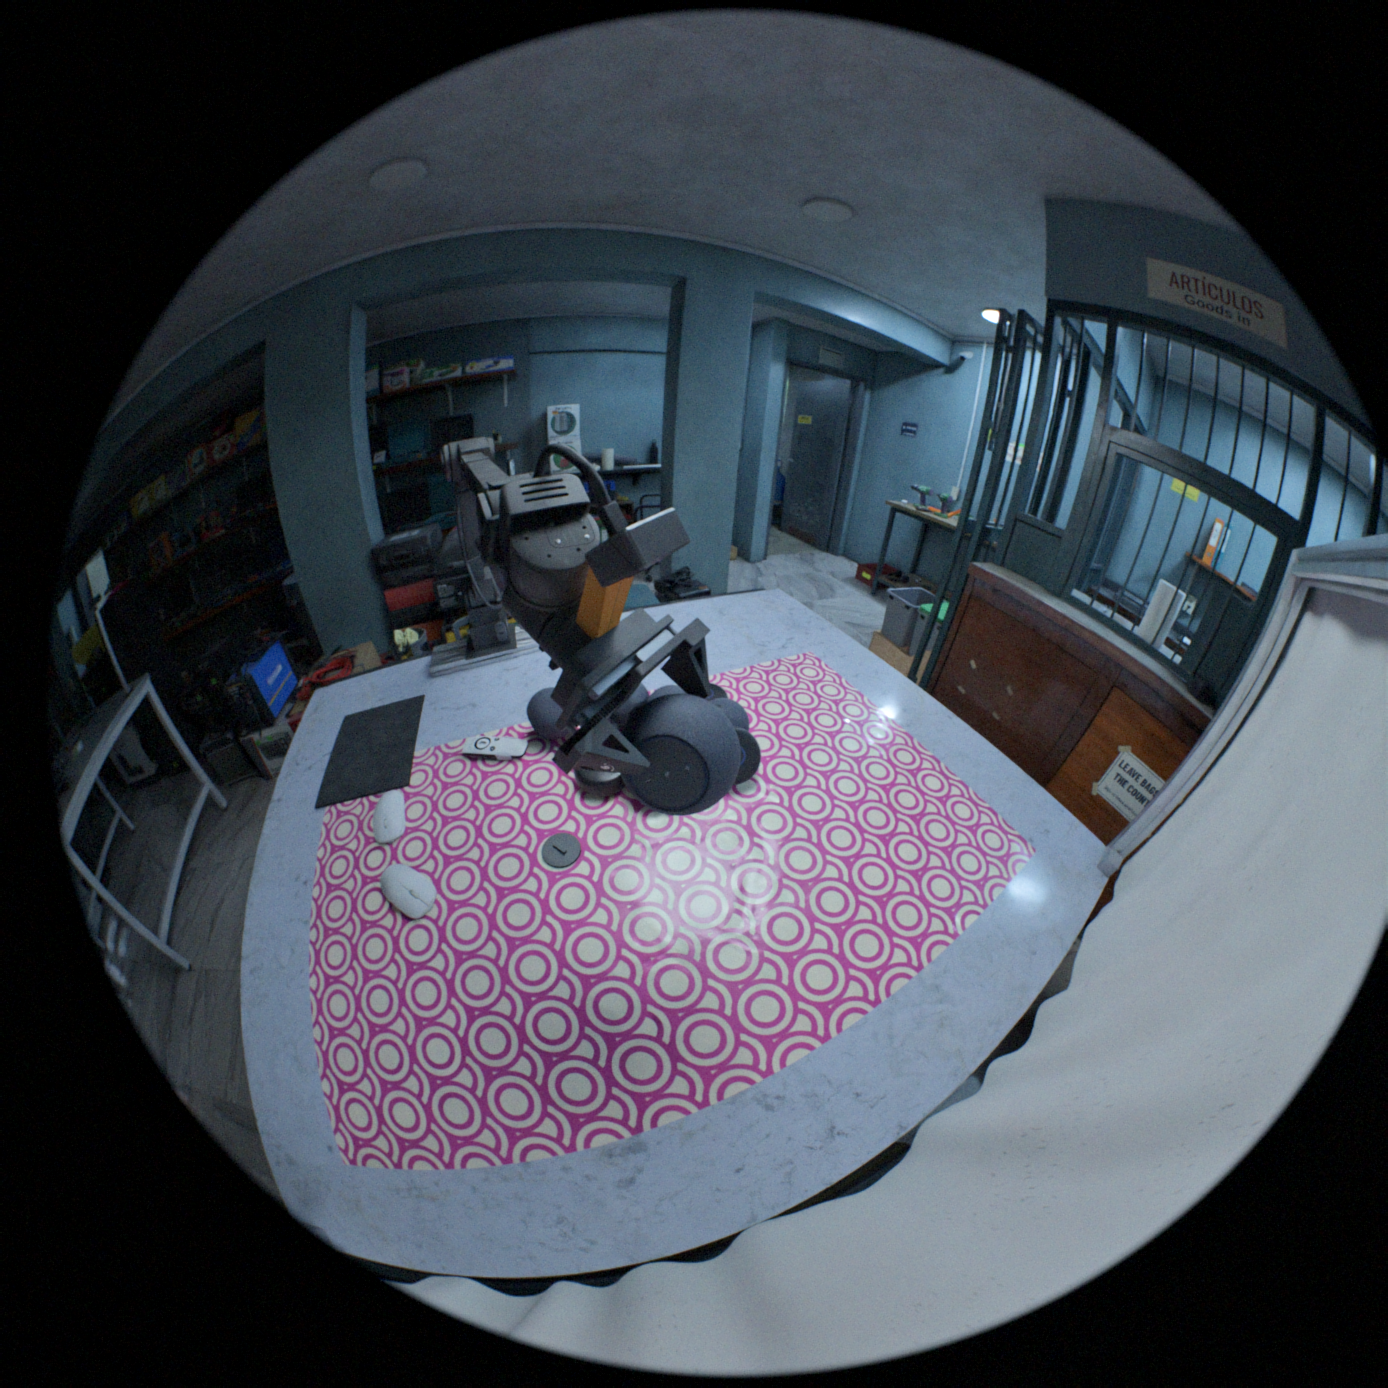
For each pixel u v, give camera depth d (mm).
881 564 3358
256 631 1948
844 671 1002
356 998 271
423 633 1499
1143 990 190
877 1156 396
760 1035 360
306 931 307
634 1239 128
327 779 531
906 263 1295
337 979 278
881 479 3661
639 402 3086
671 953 438
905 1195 147
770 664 996
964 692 1431
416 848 486
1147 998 163
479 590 732
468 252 868
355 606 1664
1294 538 276
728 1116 276
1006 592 1143
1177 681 726
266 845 378
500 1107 235
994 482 1139
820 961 441
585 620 258
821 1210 163
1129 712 845
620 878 517
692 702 300
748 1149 242
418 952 361
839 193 762
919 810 654
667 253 1323
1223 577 1122
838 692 924
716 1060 332
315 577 1424
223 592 1572
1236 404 635
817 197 823
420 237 640
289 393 777
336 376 913
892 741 799
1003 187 386
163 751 741
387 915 386
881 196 718
